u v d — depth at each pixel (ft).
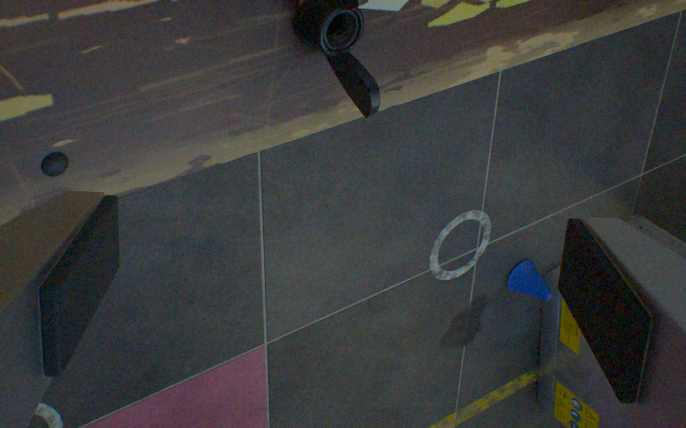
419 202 5.571
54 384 4.596
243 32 1.046
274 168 4.750
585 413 7.194
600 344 0.383
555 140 6.080
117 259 0.443
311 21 1.057
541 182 6.223
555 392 7.433
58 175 0.997
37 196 0.995
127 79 0.989
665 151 6.985
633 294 0.363
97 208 0.419
